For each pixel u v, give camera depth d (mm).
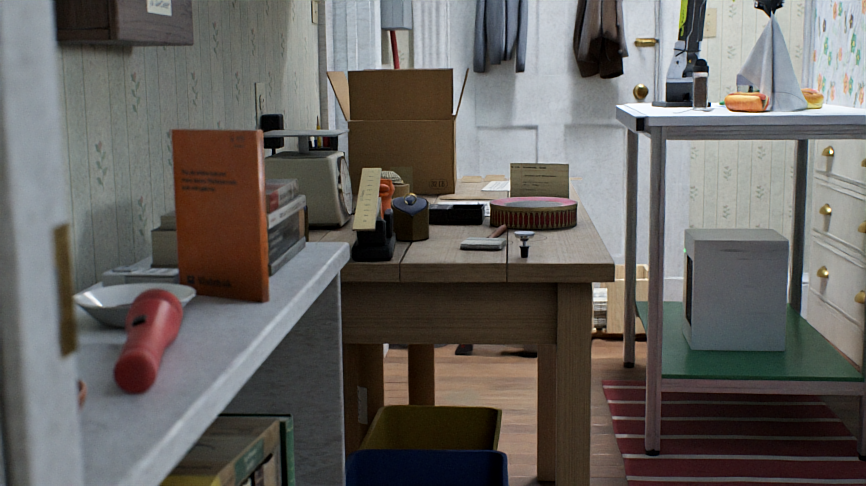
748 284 3047
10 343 422
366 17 3740
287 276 1215
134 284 1052
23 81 422
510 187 2256
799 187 3611
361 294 1577
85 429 700
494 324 1570
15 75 416
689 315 3132
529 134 4535
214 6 1766
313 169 1833
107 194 1296
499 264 1511
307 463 1480
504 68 4499
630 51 4442
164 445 678
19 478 430
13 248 416
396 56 4251
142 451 658
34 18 432
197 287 1114
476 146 4548
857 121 2693
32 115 430
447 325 1576
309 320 1448
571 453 1578
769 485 2681
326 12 2727
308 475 1483
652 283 2820
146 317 855
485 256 1565
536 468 2827
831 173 4060
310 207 1843
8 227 415
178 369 839
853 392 2809
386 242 1563
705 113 2835
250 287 1080
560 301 1544
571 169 4545
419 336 1581
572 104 4492
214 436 1038
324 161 1829
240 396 1472
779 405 3312
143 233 1423
